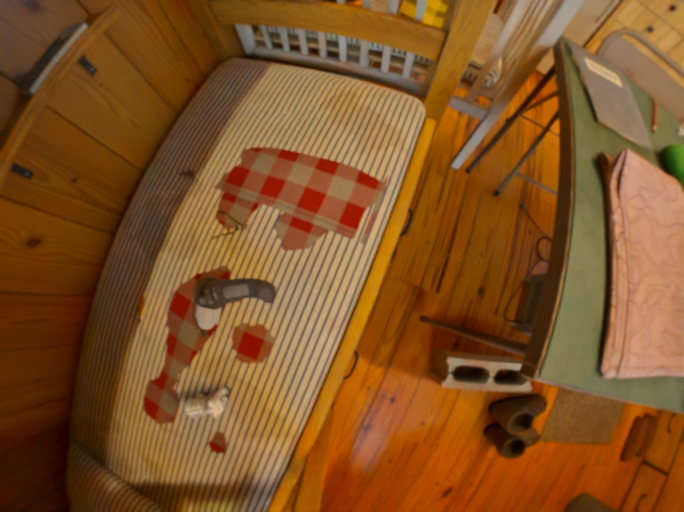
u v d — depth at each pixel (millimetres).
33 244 383
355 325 628
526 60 465
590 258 275
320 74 696
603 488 695
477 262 984
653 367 221
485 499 760
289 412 500
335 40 698
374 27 515
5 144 213
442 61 524
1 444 268
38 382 414
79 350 579
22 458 319
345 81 682
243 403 506
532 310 847
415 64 692
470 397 876
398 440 850
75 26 255
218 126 650
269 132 641
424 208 1033
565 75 351
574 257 276
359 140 629
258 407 504
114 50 406
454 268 982
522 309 939
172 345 540
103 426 480
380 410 879
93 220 560
